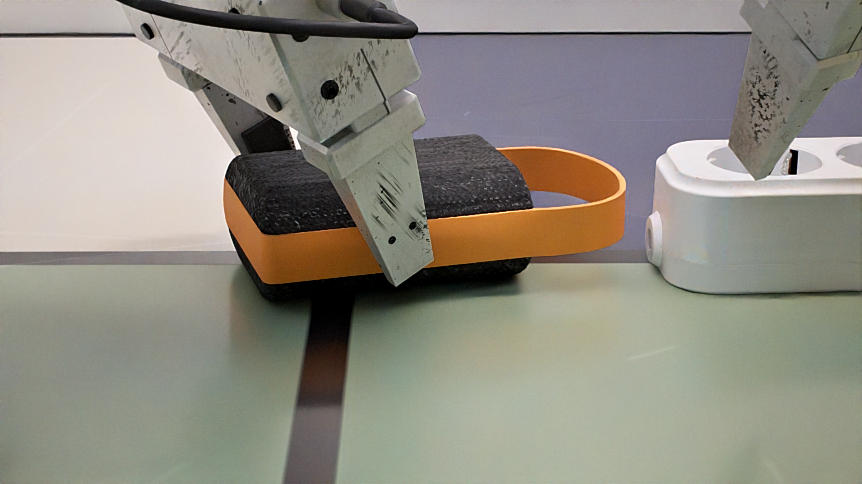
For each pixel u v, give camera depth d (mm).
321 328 589
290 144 658
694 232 613
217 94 637
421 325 592
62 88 878
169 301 612
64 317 599
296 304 610
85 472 493
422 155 633
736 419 524
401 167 572
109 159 767
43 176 744
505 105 848
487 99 858
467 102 853
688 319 596
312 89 531
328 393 541
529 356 568
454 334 585
